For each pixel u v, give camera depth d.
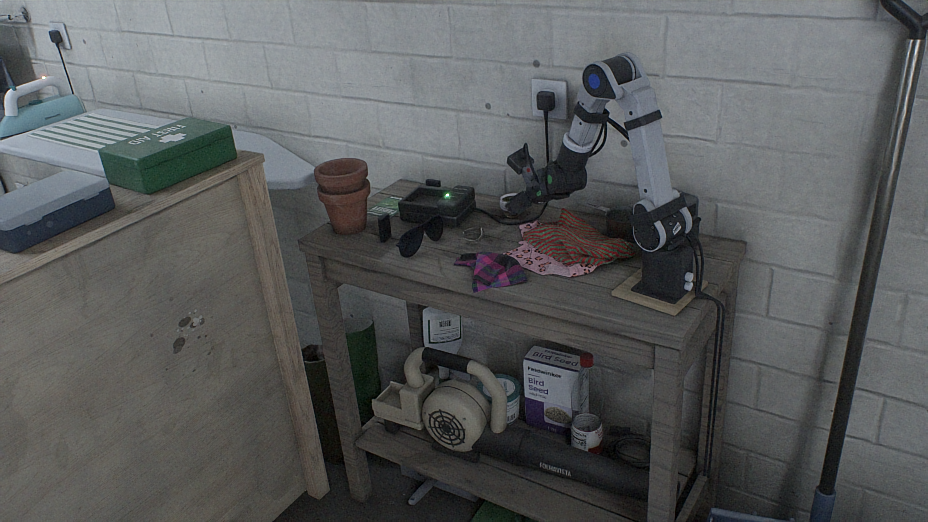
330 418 2.209
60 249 1.373
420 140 1.990
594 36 1.617
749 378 1.769
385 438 2.044
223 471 1.892
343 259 1.733
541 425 2.024
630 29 1.570
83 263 1.474
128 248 1.549
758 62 1.464
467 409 1.872
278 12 2.064
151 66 2.452
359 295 2.385
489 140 1.874
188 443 1.781
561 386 1.932
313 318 2.562
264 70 2.187
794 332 1.661
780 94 1.468
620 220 1.710
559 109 1.722
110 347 1.559
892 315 1.533
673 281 1.411
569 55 1.666
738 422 1.837
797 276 1.604
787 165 1.518
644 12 1.540
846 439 1.704
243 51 2.199
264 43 2.141
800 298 1.621
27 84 2.473
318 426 2.243
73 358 1.495
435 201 1.851
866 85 1.383
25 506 1.471
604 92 1.349
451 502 2.123
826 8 1.364
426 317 2.058
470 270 1.601
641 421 1.996
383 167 2.100
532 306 1.493
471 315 1.619
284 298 1.889
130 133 2.333
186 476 1.795
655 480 1.524
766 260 1.625
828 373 1.659
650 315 1.404
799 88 1.445
